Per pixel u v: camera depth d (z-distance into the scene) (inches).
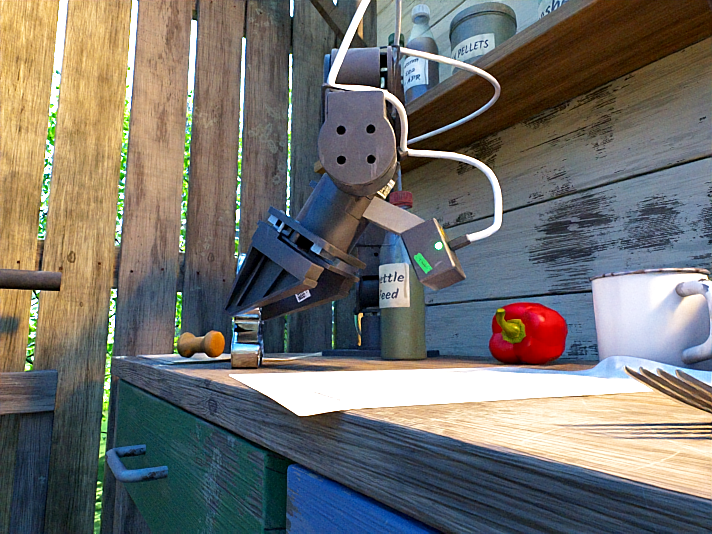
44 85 36.10
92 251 36.52
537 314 20.60
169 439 17.73
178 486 16.18
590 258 26.27
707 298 12.59
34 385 28.81
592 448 5.09
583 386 11.46
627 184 24.89
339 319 47.53
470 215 34.02
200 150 41.99
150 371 21.24
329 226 17.25
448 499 5.73
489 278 32.12
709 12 20.63
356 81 17.34
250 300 17.76
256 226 44.00
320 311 46.48
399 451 6.56
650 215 23.82
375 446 7.02
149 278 38.53
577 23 21.34
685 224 22.47
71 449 34.27
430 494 6.00
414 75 33.79
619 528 4.07
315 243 16.27
